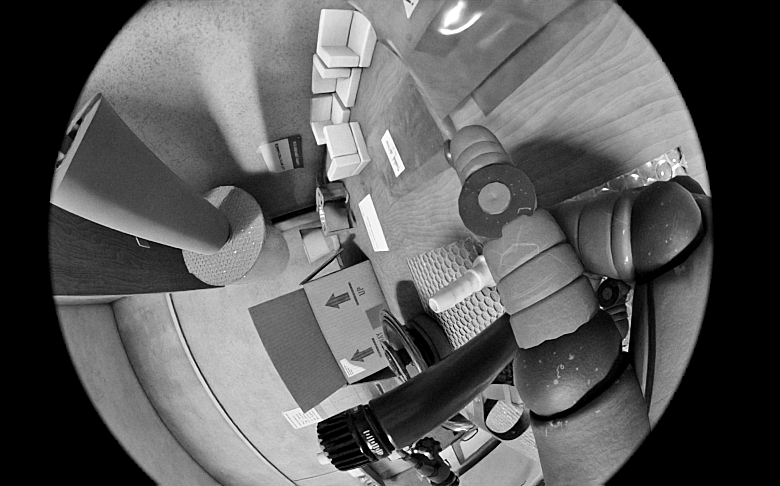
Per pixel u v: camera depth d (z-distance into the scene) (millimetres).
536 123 76
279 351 301
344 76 205
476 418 138
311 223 1286
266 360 1004
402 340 219
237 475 529
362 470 789
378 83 190
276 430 867
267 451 767
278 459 769
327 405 1048
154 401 473
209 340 886
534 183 92
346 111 279
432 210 194
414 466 216
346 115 286
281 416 920
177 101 155
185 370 737
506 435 106
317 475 810
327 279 406
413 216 229
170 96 136
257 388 925
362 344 398
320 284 399
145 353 594
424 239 224
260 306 310
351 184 397
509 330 90
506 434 108
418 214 218
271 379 980
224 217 328
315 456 883
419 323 257
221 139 304
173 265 397
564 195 76
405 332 212
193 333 847
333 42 171
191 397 684
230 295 1014
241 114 278
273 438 833
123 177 65
